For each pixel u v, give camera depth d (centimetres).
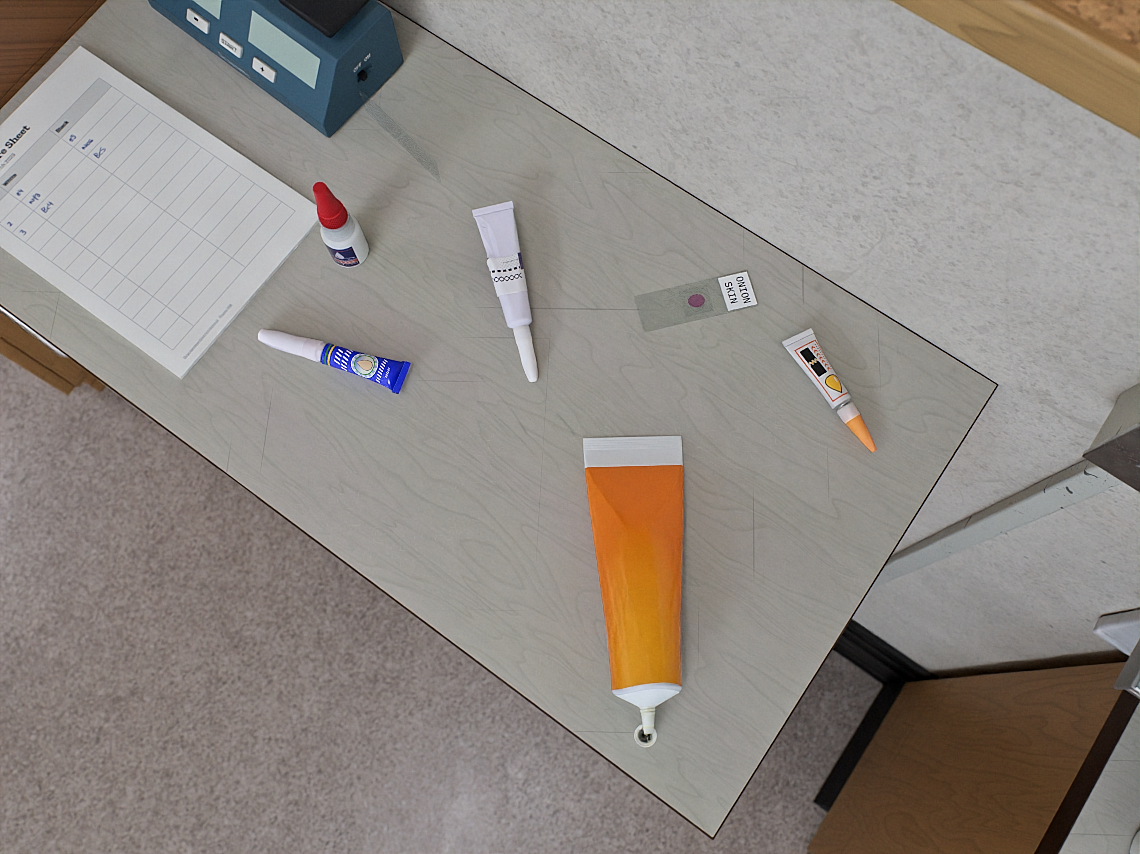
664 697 52.4
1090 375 54.2
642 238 63.5
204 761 140.1
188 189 64.3
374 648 144.4
